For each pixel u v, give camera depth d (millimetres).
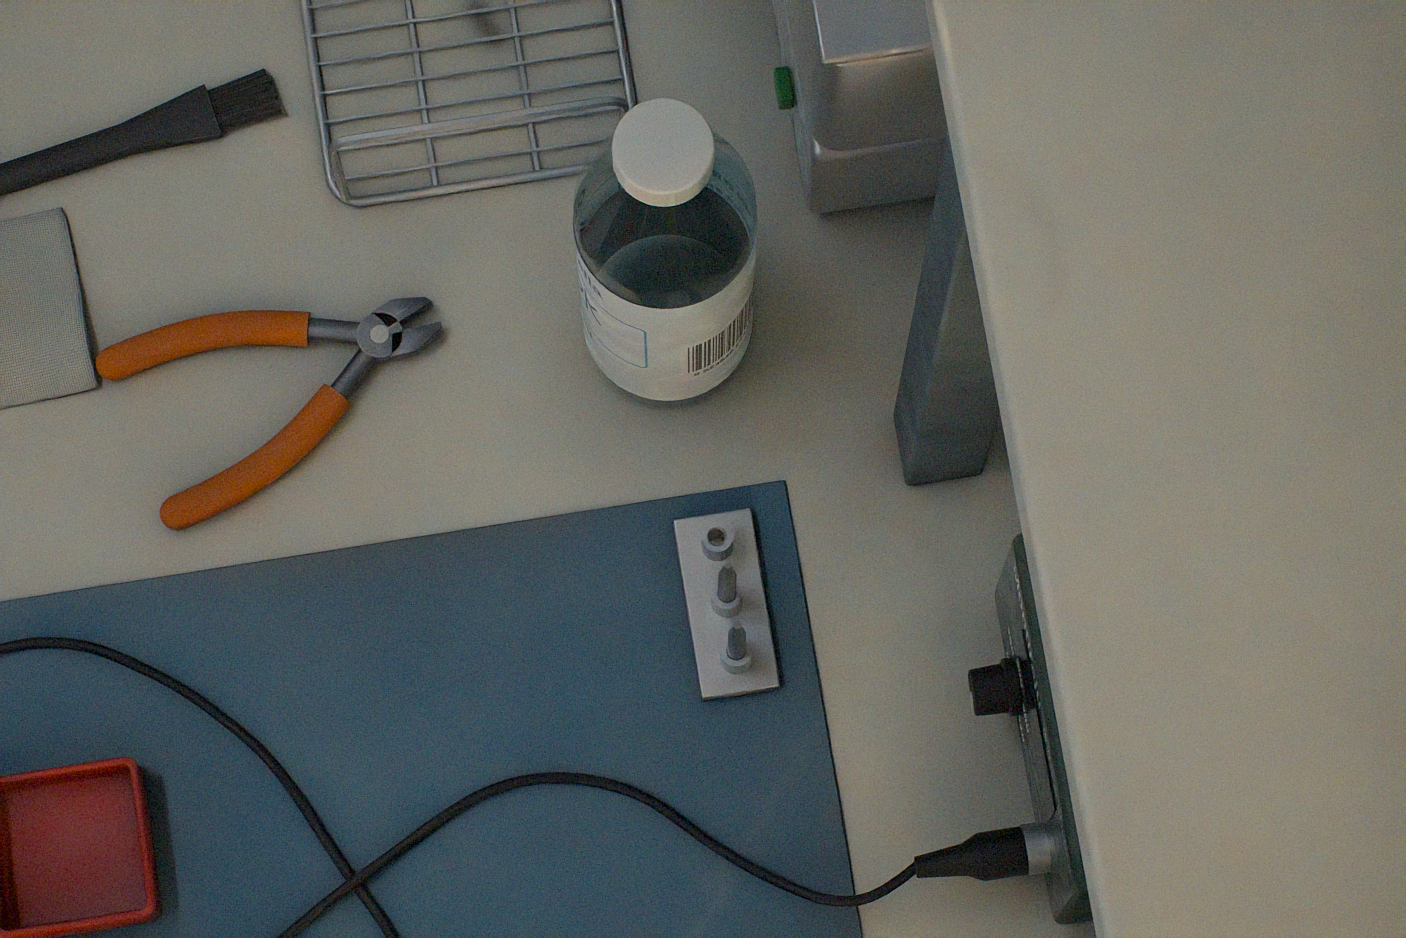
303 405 1504
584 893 1458
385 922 1450
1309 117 1070
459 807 1461
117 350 1497
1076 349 1054
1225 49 1074
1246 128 1069
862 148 1450
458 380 1506
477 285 1515
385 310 1503
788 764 1470
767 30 1541
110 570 1488
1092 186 1065
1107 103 1070
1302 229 1062
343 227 1521
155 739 1470
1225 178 1066
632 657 1479
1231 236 1062
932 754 1473
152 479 1496
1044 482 1045
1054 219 1062
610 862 1460
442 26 1541
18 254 1514
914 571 1490
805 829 1464
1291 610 1037
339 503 1495
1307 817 1024
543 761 1469
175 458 1498
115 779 1464
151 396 1504
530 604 1484
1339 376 1052
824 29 1349
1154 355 1054
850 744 1474
